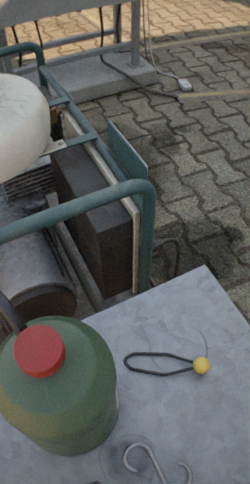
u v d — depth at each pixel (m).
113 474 0.452
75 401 0.344
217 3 3.219
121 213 0.766
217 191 1.640
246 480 0.443
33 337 0.339
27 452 0.467
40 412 0.337
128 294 1.186
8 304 0.363
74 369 0.356
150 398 0.515
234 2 3.266
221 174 1.707
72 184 0.817
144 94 2.125
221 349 0.559
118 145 0.769
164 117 1.983
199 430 0.487
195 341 0.567
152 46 2.505
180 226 1.521
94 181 0.822
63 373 0.350
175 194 1.628
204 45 2.564
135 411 0.504
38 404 0.339
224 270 1.393
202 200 1.610
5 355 0.369
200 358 0.526
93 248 0.825
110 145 0.814
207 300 0.610
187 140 1.861
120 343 0.566
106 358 0.387
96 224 0.748
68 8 1.685
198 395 0.517
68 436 0.353
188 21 2.864
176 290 0.621
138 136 1.876
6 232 0.581
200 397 0.515
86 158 0.869
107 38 2.625
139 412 0.503
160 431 0.487
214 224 1.527
